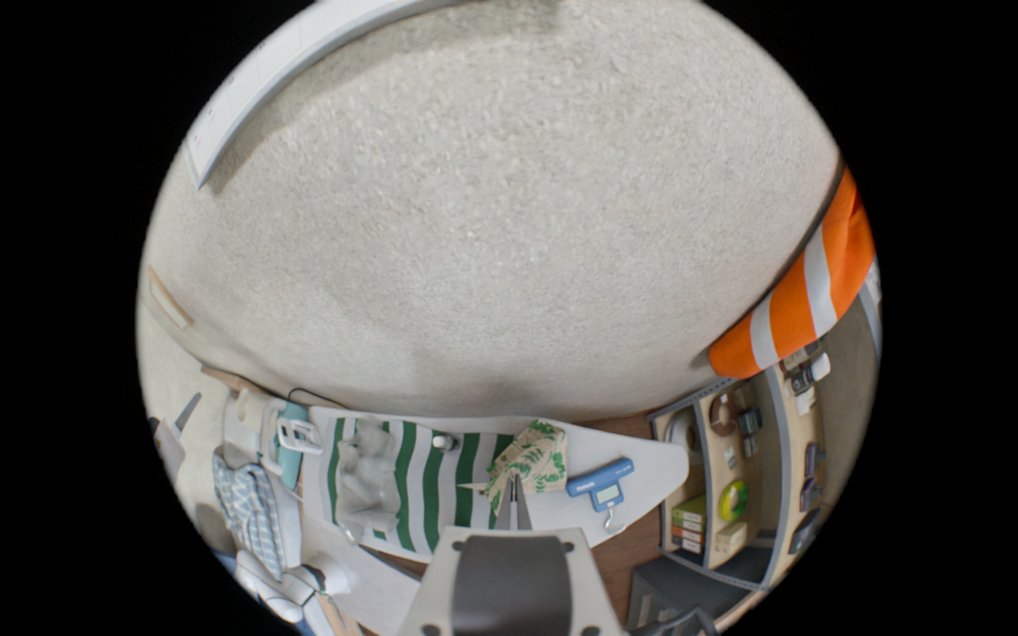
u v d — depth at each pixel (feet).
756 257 0.529
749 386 2.112
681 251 0.561
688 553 1.786
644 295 0.750
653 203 0.437
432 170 0.375
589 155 0.357
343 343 0.960
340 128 0.247
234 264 0.411
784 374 1.055
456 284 0.673
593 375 1.486
